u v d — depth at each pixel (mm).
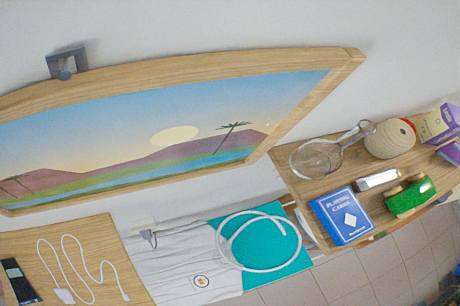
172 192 565
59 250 498
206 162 393
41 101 131
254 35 166
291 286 1769
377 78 297
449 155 524
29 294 391
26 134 167
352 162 470
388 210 440
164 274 919
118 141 235
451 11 155
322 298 1754
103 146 235
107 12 107
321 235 396
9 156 183
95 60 141
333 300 1755
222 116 255
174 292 891
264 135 352
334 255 1943
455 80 402
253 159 433
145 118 211
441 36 213
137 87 156
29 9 71
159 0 112
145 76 149
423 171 501
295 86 237
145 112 202
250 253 1027
